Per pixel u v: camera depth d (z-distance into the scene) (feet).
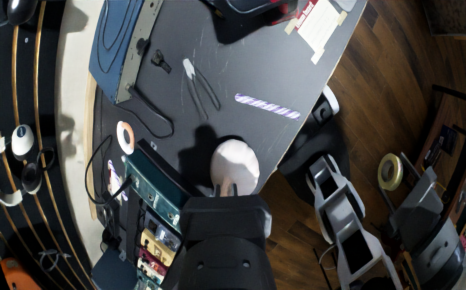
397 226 0.501
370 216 4.125
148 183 0.980
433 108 2.925
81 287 1.237
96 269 1.359
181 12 0.932
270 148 1.097
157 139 1.184
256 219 0.533
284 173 3.405
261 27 0.917
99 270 1.397
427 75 2.750
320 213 2.042
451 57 2.197
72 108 0.942
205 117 1.056
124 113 1.171
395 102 3.196
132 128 1.195
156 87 1.080
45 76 0.454
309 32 0.888
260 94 1.018
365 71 3.168
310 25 0.876
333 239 1.673
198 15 0.930
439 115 2.408
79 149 1.203
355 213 1.512
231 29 0.937
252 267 0.316
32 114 0.369
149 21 0.876
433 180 0.383
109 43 0.783
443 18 1.487
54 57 0.504
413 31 2.563
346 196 1.769
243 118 1.067
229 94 1.039
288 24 0.891
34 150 0.427
